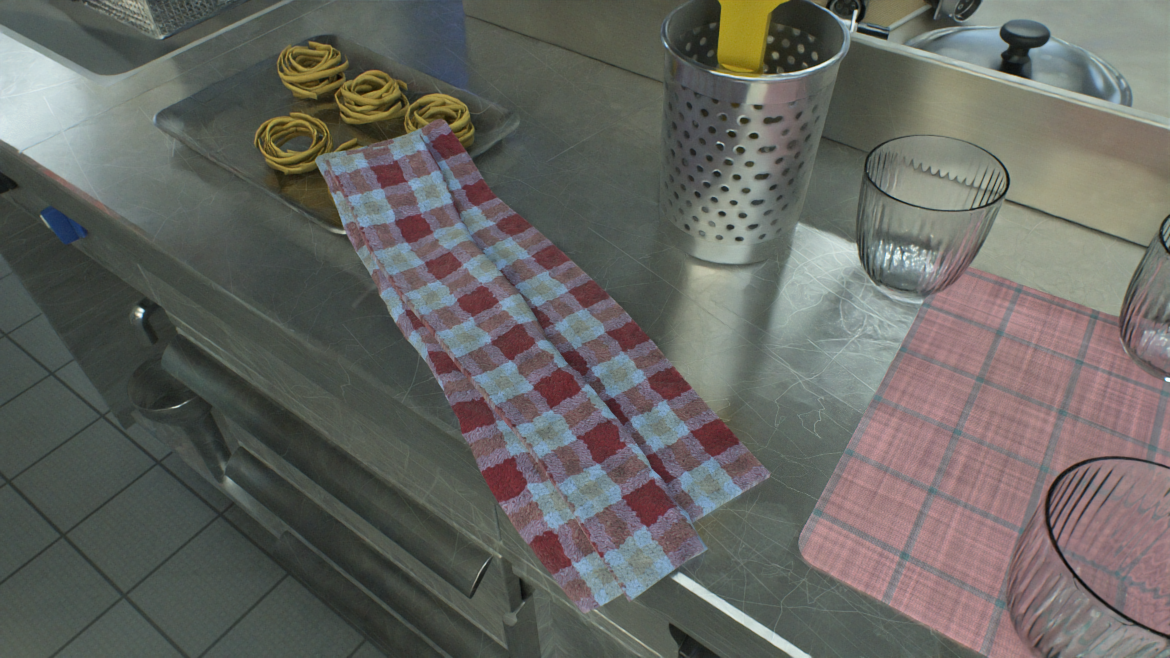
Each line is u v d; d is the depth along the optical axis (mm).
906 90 619
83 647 1368
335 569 1079
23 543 1506
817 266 578
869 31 777
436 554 669
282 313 558
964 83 590
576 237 606
